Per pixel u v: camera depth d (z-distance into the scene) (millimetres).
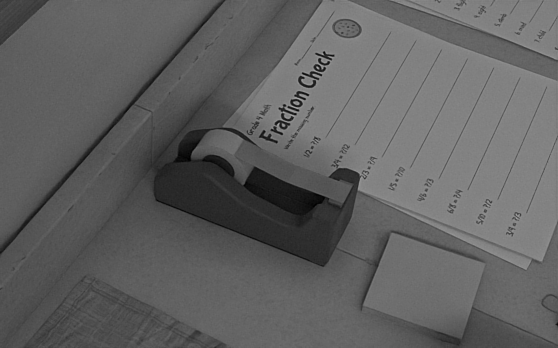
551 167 945
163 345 794
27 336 790
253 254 858
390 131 957
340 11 1060
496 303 846
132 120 853
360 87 991
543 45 1053
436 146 950
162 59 901
